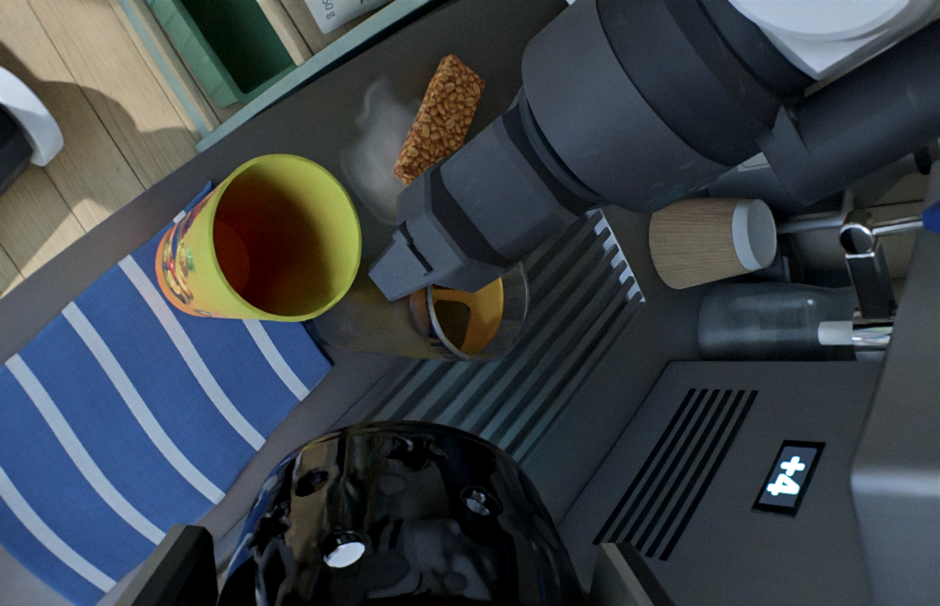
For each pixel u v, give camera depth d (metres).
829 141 0.200
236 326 0.423
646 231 0.717
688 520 0.527
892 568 0.273
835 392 0.554
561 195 0.261
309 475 0.144
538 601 0.120
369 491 0.133
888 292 0.352
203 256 0.299
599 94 0.221
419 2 0.716
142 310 0.383
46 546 0.332
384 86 0.507
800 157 0.208
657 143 0.222
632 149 0.227
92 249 0.365
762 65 0.199
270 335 0.438
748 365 0.652
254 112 1.065
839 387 0.556
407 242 0.281
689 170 0.232
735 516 0.505
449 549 0.121
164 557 0.122
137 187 1.204
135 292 0.380
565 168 0.260
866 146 0.194
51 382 0.344
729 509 0.515
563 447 0.617
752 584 0.443
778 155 0.213
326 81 0.474
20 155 0.906
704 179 0.241
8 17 1.027
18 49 1.044
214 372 0.412
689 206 0.701
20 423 0.330
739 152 0.223
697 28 0.194
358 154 0.490
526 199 0.262
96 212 1.150
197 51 1.087
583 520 0.593
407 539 0.122
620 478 0.616
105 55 1.158
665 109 0.211
